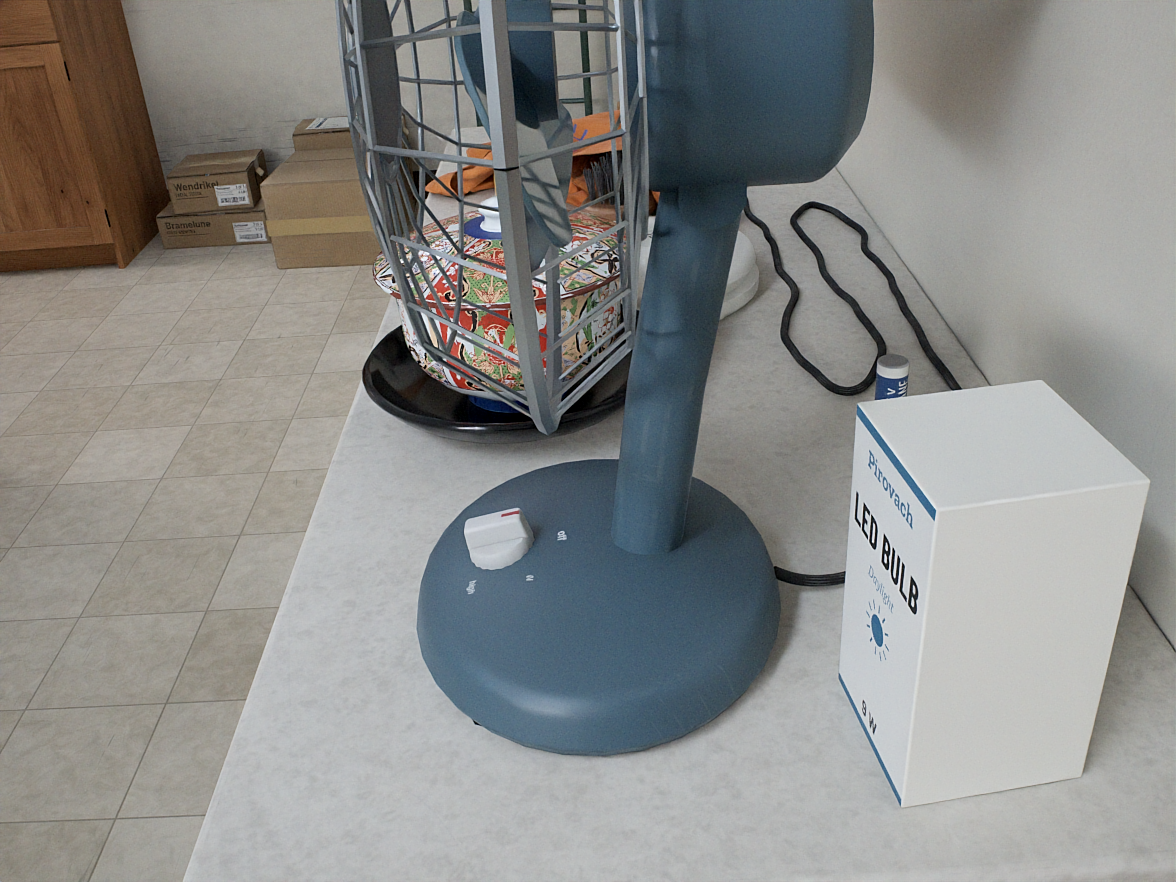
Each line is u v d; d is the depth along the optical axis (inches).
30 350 116.17
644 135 11.66
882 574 13.44
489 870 13.39
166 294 127.57
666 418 15.25
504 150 9.39
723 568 16.45
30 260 137.40
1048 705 13.24
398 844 13.81
